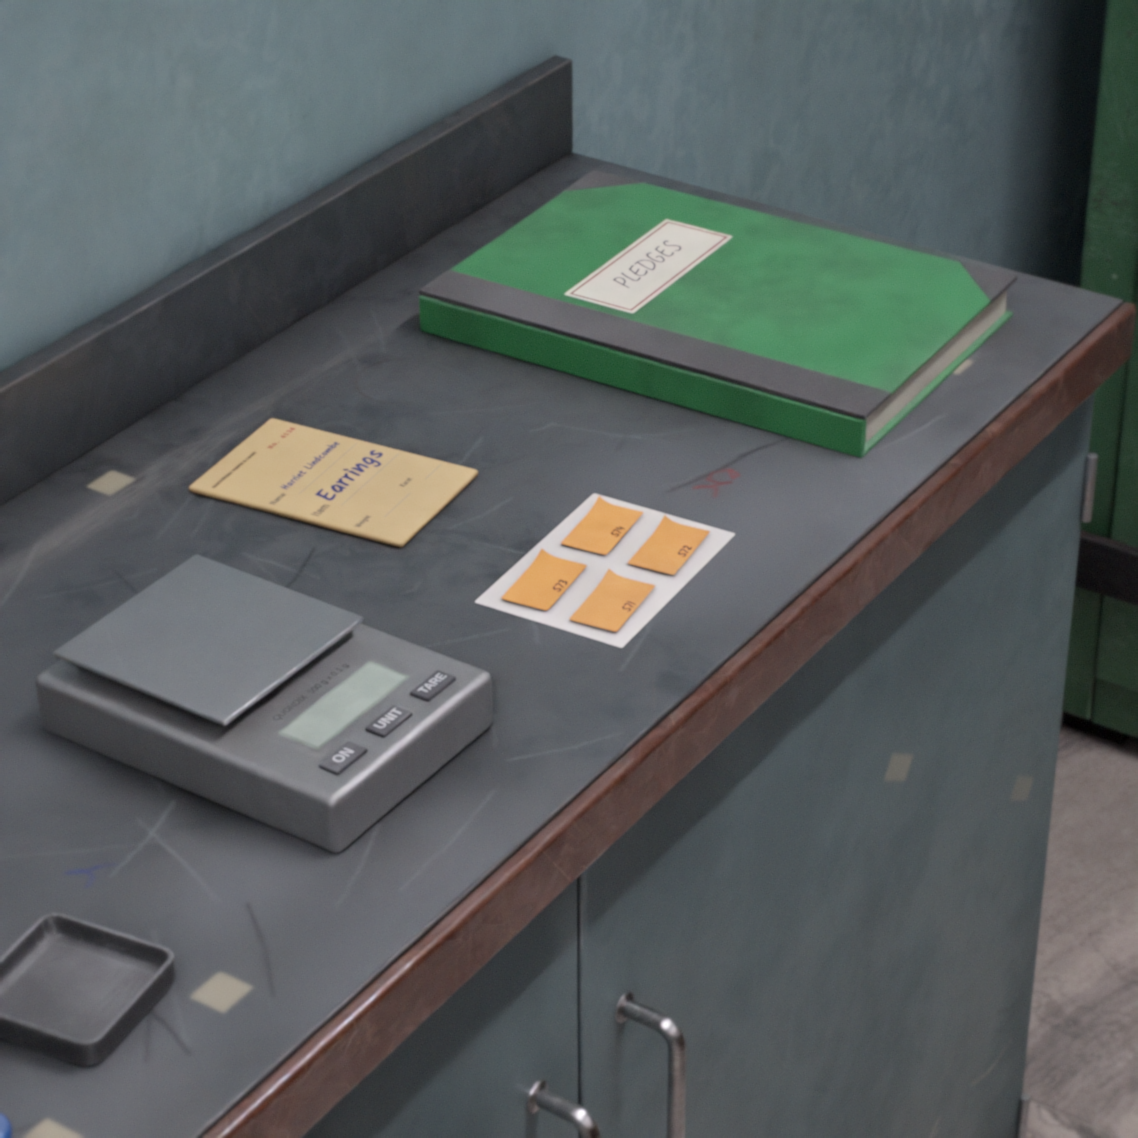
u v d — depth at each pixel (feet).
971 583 5.877
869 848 5.836
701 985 5.323
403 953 4.257
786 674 5.049
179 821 4.523
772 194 7.721
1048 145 9.244
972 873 6.412
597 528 5.246
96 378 5.463
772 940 5.547
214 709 4.525
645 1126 5.298
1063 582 6.349
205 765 4.519
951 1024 6.599
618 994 5.028
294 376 5.764
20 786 4.604
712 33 7.187
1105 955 8.790
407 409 5.645
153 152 5.501
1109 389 9.014
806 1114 5.982
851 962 5.941
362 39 5.958
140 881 4.396
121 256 5.512
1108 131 8.603
